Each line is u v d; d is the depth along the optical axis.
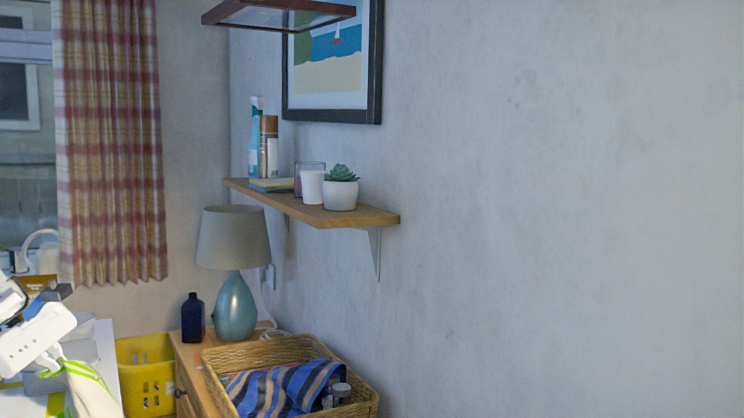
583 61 0.829
